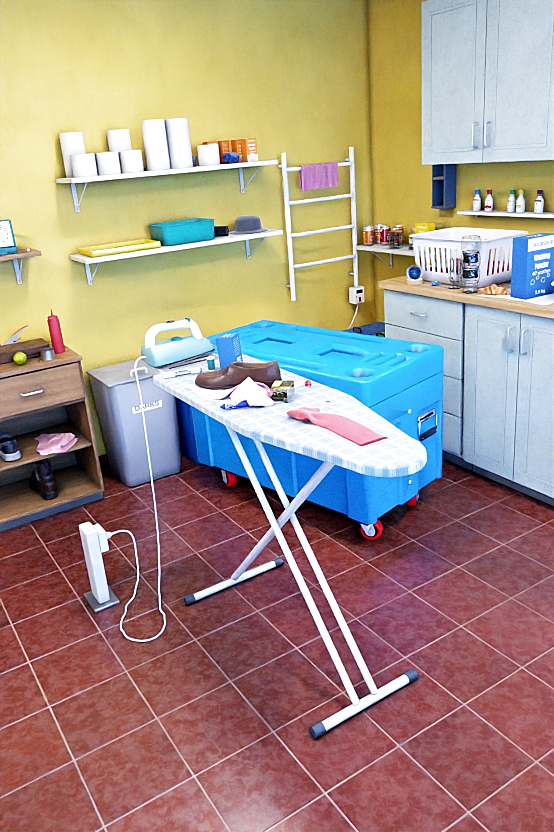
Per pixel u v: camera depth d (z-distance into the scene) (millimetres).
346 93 4075
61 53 3208
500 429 3152
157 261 3719
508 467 3170
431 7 3227
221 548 2977
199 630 2476
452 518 3066
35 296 3427
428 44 3295
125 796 1855
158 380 2350
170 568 2863
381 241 4205
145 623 2537
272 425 1879
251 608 2571
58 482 3547
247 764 1920
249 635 2429
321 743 1968
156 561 2921
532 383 2934
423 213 4035
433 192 3822
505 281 3303
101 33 3278
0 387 3031
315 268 4280
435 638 2341
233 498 3399
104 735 2058
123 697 2197
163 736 2036
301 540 2220
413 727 1996
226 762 1932
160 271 3743
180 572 2830
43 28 3142
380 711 2061
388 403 2690
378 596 2580
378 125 4164
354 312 4536
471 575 2658
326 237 4264
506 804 1748
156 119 3520
